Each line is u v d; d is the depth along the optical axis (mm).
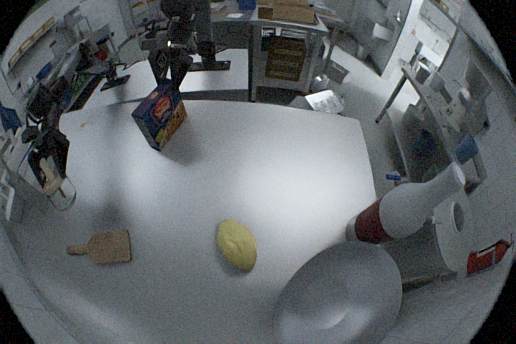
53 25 673
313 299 302
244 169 431
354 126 508
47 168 224
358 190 414
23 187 234
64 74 271
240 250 291
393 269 238
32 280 144
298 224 377
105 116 516
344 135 489
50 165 386
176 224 369
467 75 461
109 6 1739
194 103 528
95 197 382
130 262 321
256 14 1095
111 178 409
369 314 245
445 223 347
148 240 348
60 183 248
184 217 376
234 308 296
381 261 260
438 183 147
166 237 354
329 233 368
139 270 315
